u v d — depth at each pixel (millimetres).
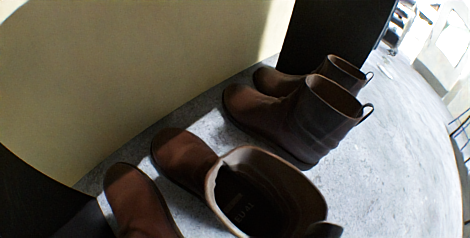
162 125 344
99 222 161
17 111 62
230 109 354
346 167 317
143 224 139
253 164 155
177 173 225
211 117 374
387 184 282
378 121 443
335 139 199
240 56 450
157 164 266
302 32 376
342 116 168
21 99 66
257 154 139
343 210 248
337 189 281
